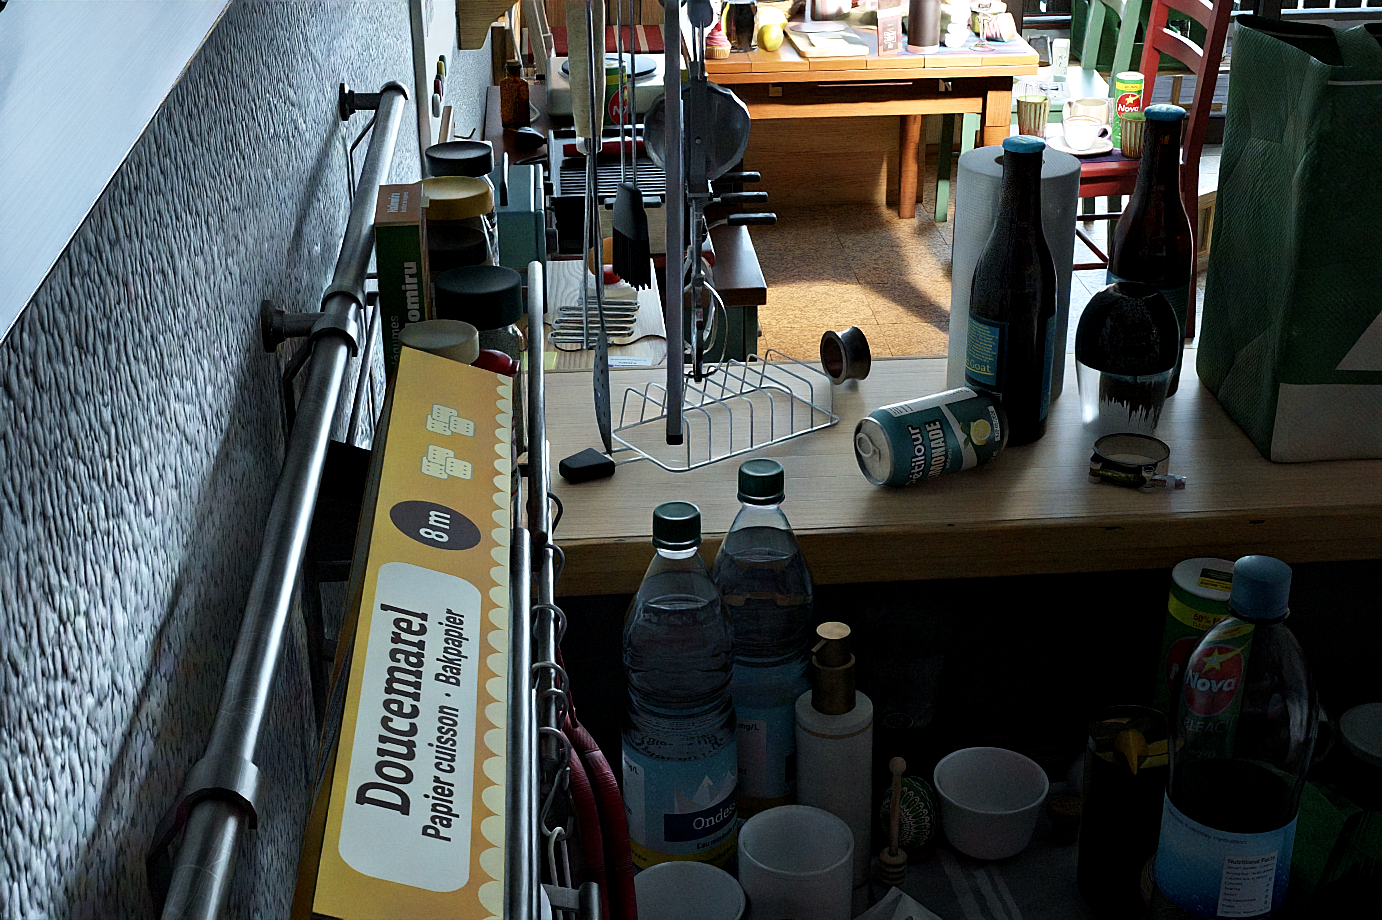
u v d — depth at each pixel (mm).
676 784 1324
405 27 1651
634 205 1207
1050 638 1539
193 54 605
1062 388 1703
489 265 943
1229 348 1657
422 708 558
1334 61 1620
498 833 517
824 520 1486
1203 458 1582
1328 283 1499
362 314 1187
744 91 4437
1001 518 1487
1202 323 1710
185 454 612
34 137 415
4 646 408
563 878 997
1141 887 1327
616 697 1531
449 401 761
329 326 763
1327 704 1587
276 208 836
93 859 476
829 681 1339
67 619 460
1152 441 1575
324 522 805
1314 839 1350
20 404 428
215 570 656
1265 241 1565
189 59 599
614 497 1526
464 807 522
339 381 731
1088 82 5329
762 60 4358
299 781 835
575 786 1086
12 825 409
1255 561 1146
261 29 814
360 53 1243
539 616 1036
